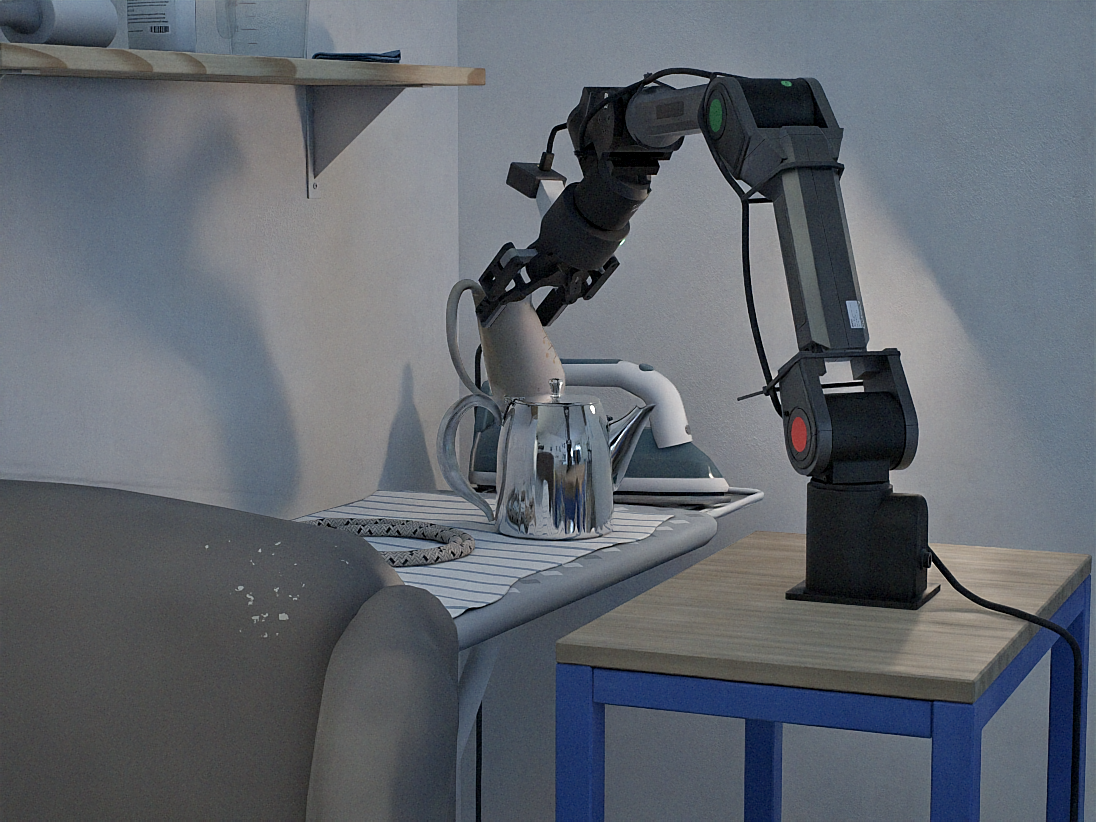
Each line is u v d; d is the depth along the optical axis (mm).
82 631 1171
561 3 2546
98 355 2039
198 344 2178
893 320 2417
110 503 1206
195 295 2169
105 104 2027
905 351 2415
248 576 1162
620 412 2573
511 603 1835
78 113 1994
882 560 1652
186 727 1154
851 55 2404
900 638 1540
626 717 2614
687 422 2402
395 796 972
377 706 1001
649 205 2527
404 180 2518
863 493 1647
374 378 2484
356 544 1190
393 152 2493
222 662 1155
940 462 2412
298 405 2346
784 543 1891
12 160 1918
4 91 1904
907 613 1619
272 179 2278
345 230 2411
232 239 2220
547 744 2665
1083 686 1837
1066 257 2327
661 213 2522
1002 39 2330
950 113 2363
